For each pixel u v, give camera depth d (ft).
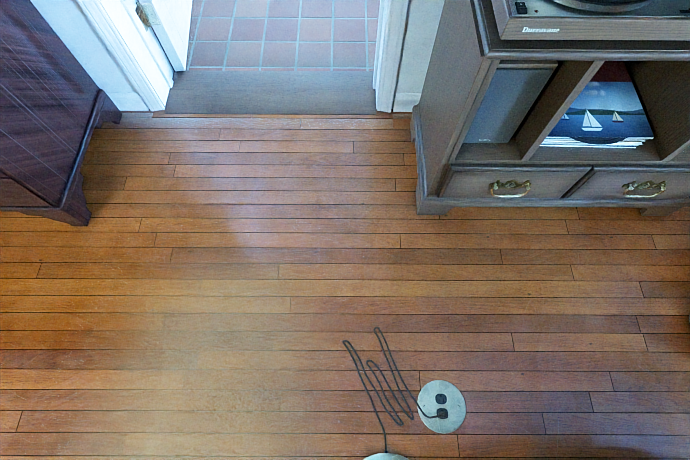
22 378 3.808
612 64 3.929
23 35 3.630
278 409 3.700
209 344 3.948
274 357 3.897
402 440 3.594
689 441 3.597
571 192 4.043
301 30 5.867
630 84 3.817
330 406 3.712
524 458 3.537
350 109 5.200
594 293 4.181
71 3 3.846
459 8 3.073
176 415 3.676
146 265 4.299
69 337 3.973
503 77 2.911
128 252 4.363
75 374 3.825
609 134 3.562
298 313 4.083
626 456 3.546
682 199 4.253
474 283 4.224
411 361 3.885
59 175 4.094
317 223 4.520
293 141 5.008
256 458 3.531
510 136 3.565
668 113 3.530
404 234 4.465
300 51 5.682
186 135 5.043
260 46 5.723
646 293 4.183
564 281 4.236
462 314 4.086
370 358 3.896
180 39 5.361
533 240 4.438
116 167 4.834
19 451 3.548
